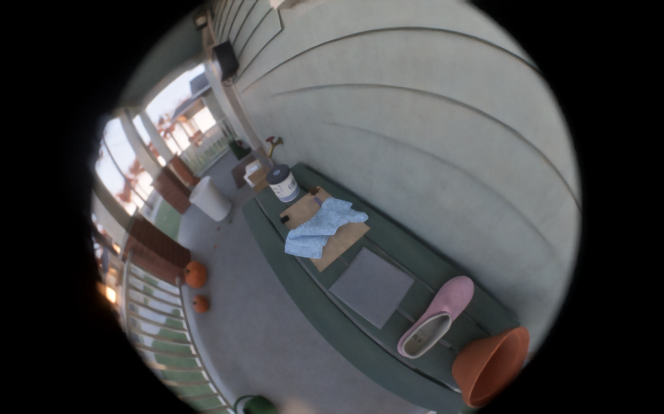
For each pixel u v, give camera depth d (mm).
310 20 139
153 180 1010
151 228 626
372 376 203
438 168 247
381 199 474
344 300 347
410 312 295
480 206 203
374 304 327
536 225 86
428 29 67
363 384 386
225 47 319
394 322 290
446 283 293
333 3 82
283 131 707
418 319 268
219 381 302
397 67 157
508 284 179
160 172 1084
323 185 628
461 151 180
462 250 302
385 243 428
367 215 499
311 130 511
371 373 210
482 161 156
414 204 371
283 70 342
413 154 276
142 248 431
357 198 608
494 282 234
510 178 120
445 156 212
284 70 340
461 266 338
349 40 160
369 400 299
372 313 312
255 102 727
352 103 292
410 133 241
